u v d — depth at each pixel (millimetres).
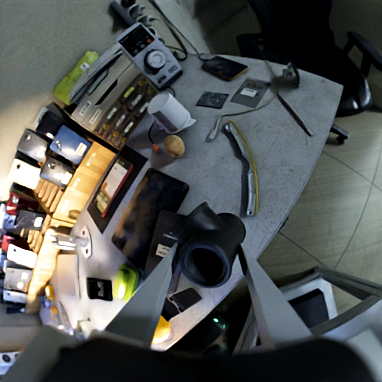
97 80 344
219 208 308
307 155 260
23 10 133
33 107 354
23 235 430
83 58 365
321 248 735
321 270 598
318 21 391
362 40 269
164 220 328
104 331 57
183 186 345
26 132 365
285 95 311
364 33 333
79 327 318
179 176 368
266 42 604
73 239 400
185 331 256
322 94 269
